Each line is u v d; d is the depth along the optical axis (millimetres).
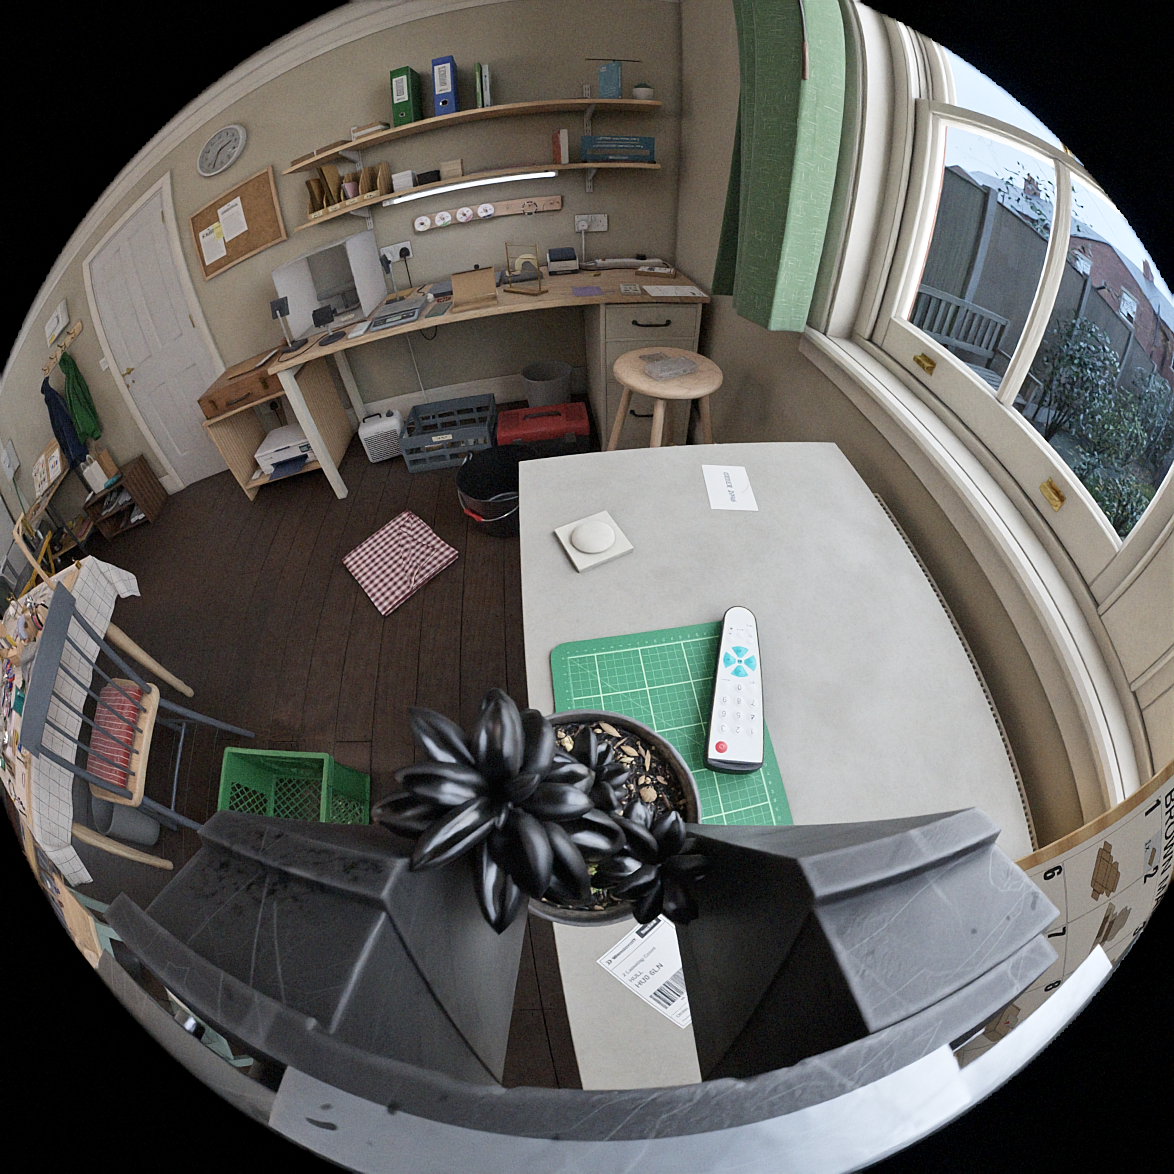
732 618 493
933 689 447
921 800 368
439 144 1053
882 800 376
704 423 1216
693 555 578
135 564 1645
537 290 1320
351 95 682
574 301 1284
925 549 671
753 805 386
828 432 930
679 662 484
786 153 481
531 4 449
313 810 1013
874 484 797
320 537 1668
